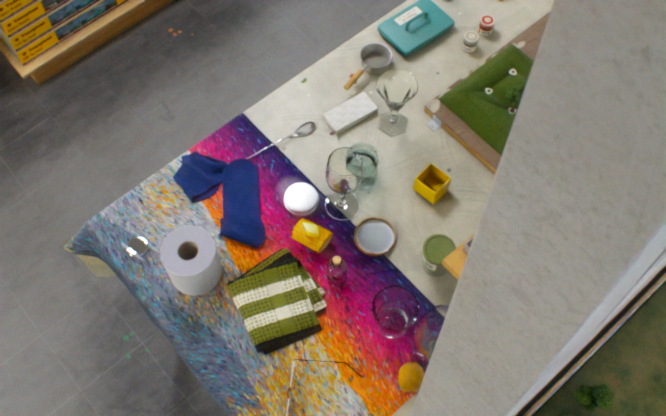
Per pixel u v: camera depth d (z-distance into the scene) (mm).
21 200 2561
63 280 2427
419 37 1831
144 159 2637
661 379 1333
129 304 2391
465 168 1693
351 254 1595
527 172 548
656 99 404
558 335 666
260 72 2810
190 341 1506
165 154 2646
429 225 1628
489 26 1833
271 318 1508
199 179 1658
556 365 841
